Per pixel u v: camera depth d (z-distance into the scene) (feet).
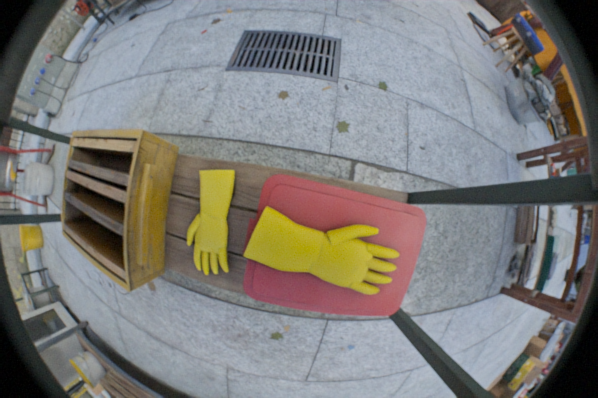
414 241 1.075
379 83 2.179
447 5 2.454
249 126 2.145
